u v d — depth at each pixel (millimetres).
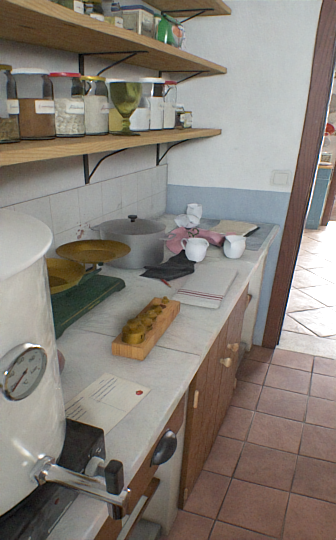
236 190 1945
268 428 1696
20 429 398
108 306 1094
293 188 1837
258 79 1695
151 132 1382
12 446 392
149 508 1166
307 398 1885
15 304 351
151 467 755
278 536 1222
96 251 1158
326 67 1572
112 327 988
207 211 2045
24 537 418
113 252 1152
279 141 1781
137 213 1795
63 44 998
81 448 530
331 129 4287
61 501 485
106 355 875
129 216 1356
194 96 1818
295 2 1513
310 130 1705
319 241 4241
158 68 1592
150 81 1391
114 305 1100
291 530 1241
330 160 4397
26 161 724
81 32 837
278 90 1688
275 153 1809
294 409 1810
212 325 1008
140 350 844
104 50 1112
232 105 1780
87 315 1043
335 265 3568
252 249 1582
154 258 1364
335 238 4351
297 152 1776
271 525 1257
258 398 1880
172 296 1162
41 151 754
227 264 1420
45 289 414
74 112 994
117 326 993
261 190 1904
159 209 2026
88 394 754
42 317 407
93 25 799
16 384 362
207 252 1539
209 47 1700
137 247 1313
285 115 1724
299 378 2027
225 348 1267
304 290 3045
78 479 422
